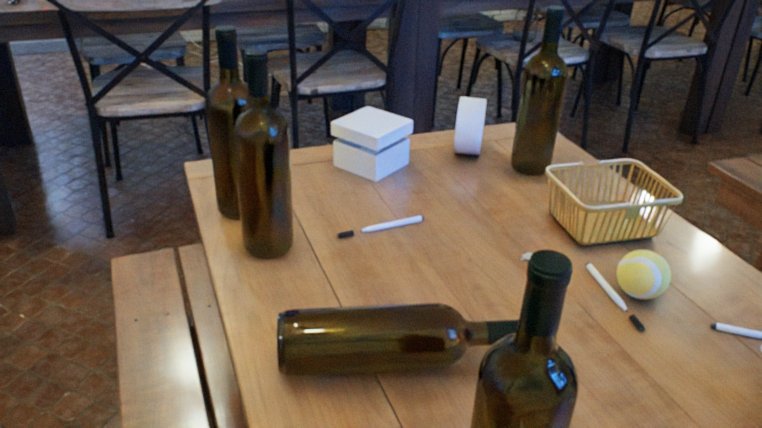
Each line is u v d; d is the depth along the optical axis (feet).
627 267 2.900
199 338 4.104
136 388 3.729
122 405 3.619
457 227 3.463
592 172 4.066
